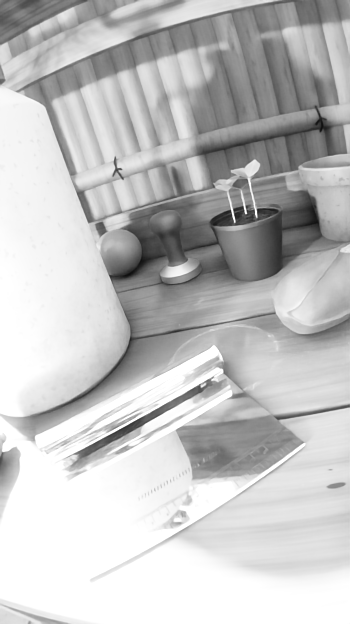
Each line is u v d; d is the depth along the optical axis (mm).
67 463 224
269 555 139
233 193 506
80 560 156
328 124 600
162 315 387
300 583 122
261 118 626
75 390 286
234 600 124
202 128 646
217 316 351
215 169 689
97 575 149
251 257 376
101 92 623
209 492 178
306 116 596
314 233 481
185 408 245
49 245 247
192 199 517
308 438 193
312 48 531
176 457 207
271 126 614
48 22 533
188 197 516
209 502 173
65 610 132
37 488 212
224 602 124
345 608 105
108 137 669
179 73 591
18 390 266
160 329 361
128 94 618
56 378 273
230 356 288
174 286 449
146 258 578
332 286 243
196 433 221
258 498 169
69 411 281
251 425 213
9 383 262
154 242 562
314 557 131
